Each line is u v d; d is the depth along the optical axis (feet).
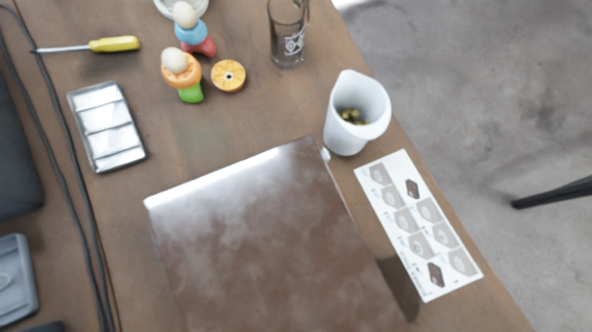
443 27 6.120
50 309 2.013
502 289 2.103
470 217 5.097
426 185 2.286
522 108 5.663
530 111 5.649
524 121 5.594
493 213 5.127
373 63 5.885
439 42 6.029
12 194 1.972
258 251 1.692
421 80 5.799
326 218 1.753
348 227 1.742
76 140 2.316
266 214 1.751
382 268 2.110
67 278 2.060
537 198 4.687
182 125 2.373
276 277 1.657
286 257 1.687
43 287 2.046
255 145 2.343
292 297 1.632
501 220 5.099
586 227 5.108
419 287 2.085
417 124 5.548
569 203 5.206
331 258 1.691
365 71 2.550
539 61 5.924
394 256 2.136
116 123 2.326
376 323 1.610
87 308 2.014
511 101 5.700
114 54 2.520
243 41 2.600
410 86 5.761
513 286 4.829
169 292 2.041
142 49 2.545
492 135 5.512
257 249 1.695
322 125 2.405
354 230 1.738
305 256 1.691
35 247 2.109
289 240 1.713
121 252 2.105
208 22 2.638
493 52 5.975
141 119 2.377
